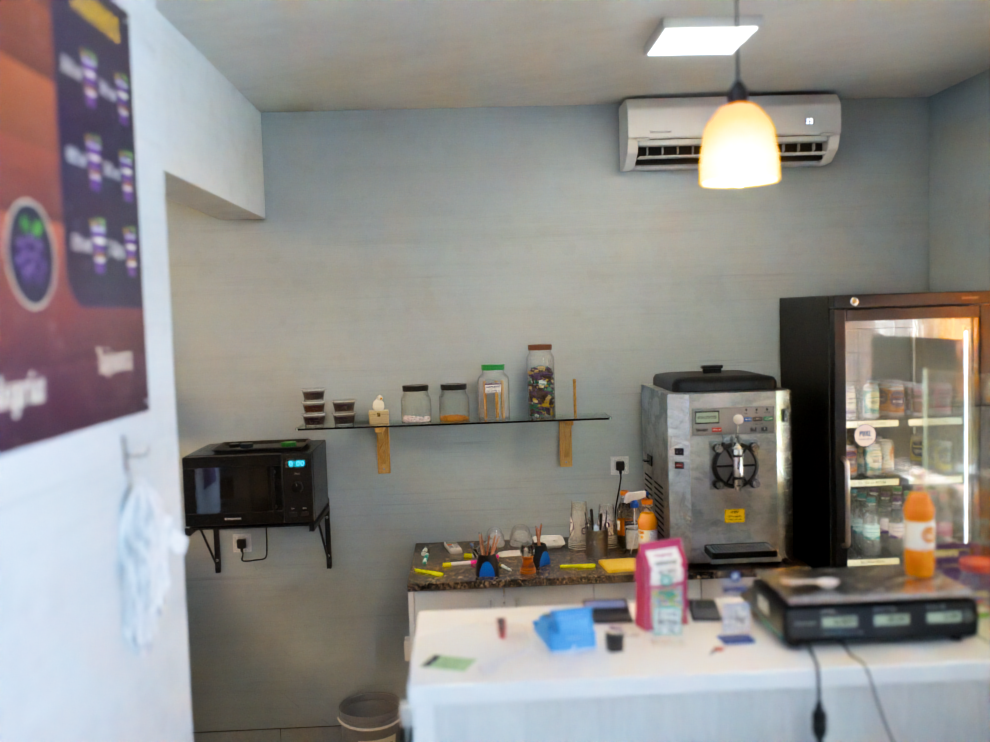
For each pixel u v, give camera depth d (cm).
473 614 231.3
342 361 390.0
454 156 386.9
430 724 189.5
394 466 393.4
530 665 196.8
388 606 396.8
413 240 388.3
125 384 186.9
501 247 389.8
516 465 395.4
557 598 342.3
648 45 294.6
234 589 393.8
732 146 199.2
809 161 384.2
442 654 204.7
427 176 387.0
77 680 160.7
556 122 387.7
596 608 228.3
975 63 339.4
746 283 394.7
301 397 390.2
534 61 318.1
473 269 389.9
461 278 389.9
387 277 388.7
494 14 266.6
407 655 352.5
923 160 394.6
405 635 397.8
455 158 387.0
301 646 396.4
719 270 393.9
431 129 385.9
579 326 393.0
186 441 389.4
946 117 379.3
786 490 342.1
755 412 337.2
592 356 394.0
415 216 387.7
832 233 394.9
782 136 375.3
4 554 137.1
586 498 397.4
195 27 269.9
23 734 141.0
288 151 384.2
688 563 351.0
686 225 392.3
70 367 161.2
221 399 389.0
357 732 370.5
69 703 157.3
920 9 274.2
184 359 387.4
